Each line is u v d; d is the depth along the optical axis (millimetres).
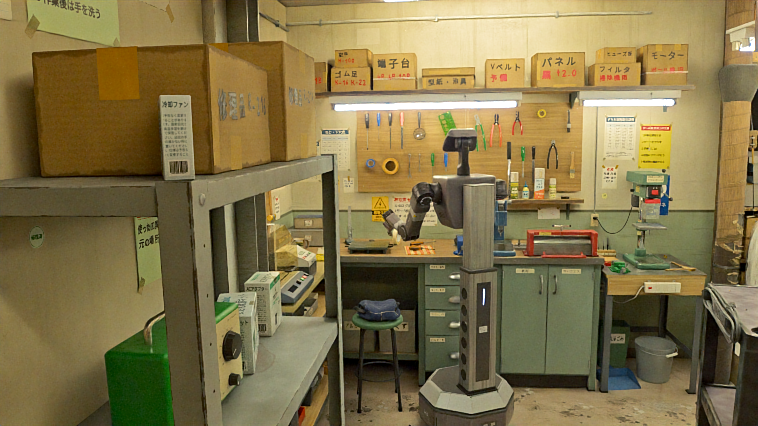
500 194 2993
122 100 640
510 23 3700
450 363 3484
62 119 648
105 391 859
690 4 3549
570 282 3327
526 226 3871
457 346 3463
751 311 1653
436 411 2871
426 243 3795
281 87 918
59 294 756
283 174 811
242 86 753
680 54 3368
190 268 518
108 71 636
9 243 665
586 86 3439
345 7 3812
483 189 2758
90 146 650
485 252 2806
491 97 3525
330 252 1224
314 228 3787
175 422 543
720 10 3531
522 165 3757
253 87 804
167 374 678
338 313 1207
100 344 848
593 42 3654
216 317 820
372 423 3094
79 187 525
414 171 3887
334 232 1217
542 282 3304
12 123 669
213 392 554
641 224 3489
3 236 655
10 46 663
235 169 722
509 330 3411
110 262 877
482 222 2779
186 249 516
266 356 1024
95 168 654
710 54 3576
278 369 966
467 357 2850
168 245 518
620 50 3441
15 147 675
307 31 3865
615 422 3034
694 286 3230
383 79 3599
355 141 3930
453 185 2816
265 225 1408
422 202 2858
